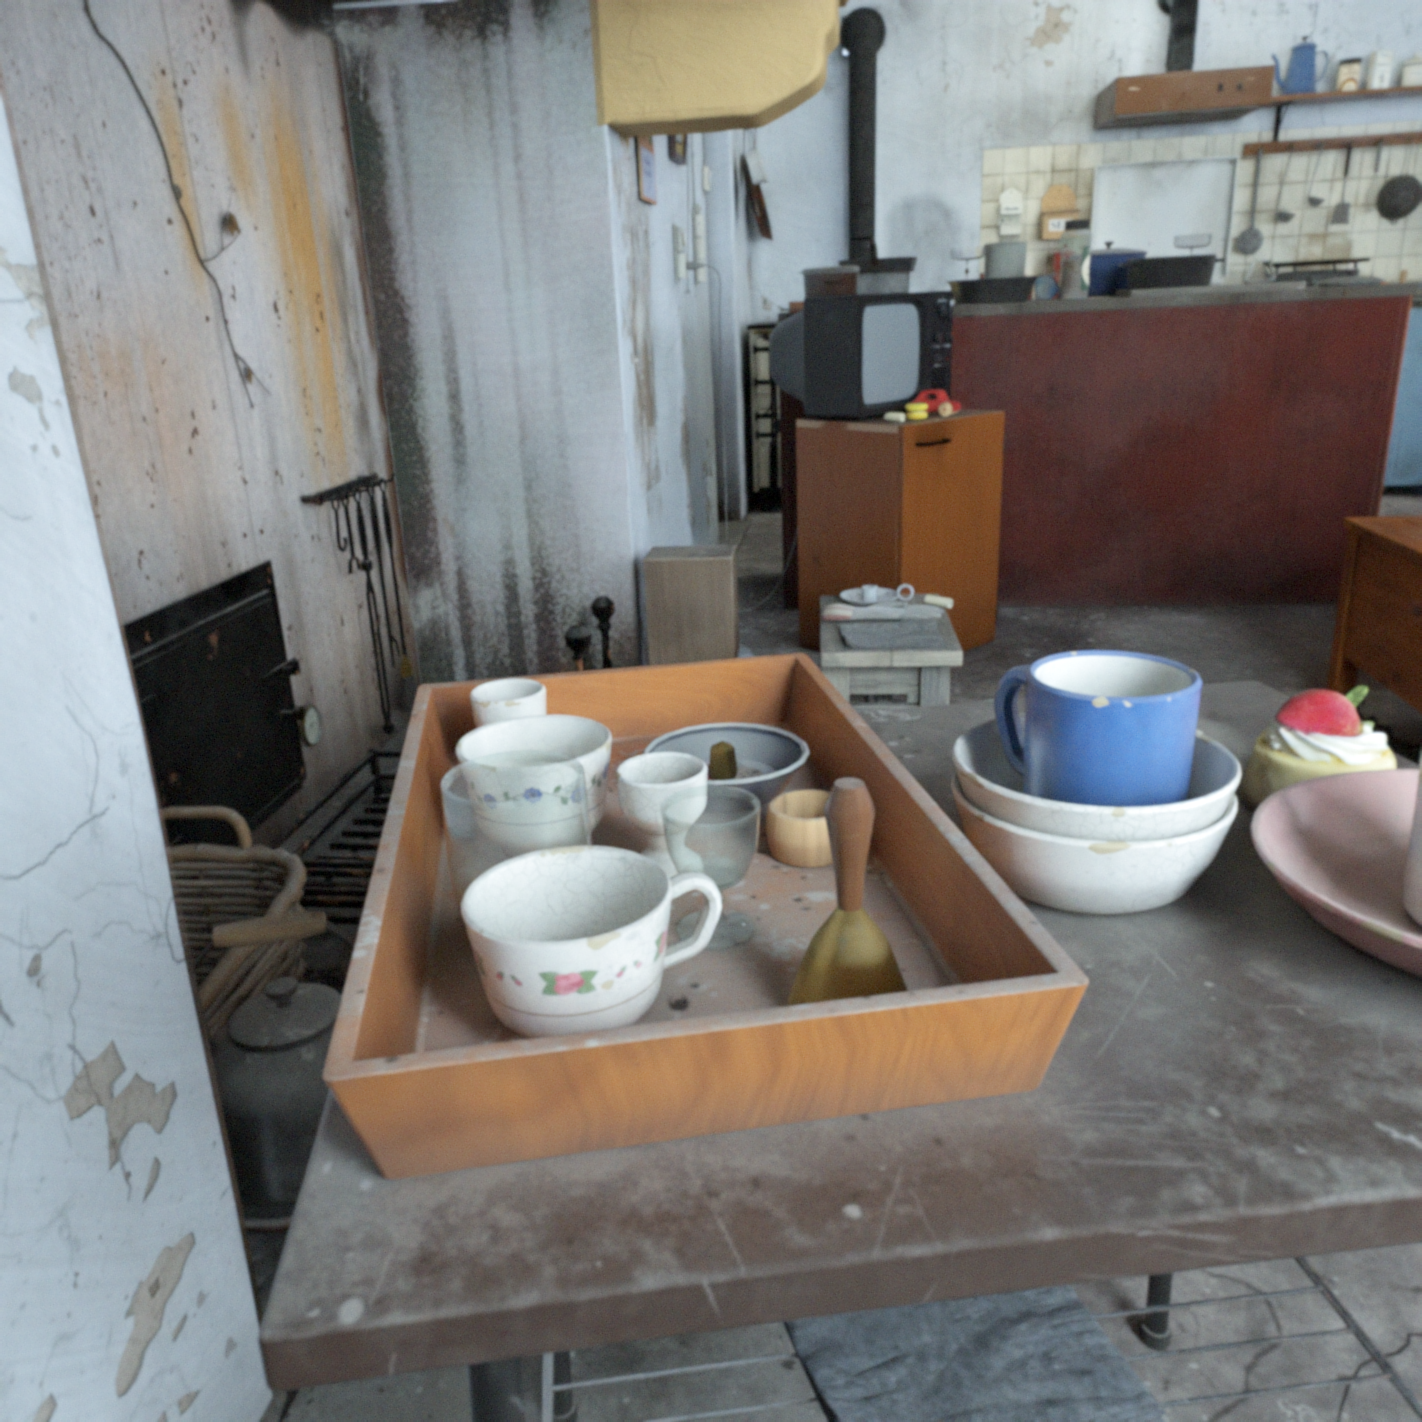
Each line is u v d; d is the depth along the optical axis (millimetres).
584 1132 433
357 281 2533
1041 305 3331
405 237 2559
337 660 2434
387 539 2551
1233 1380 1053
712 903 509
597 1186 423
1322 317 3262
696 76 2391
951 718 873
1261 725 833
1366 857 609
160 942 894
